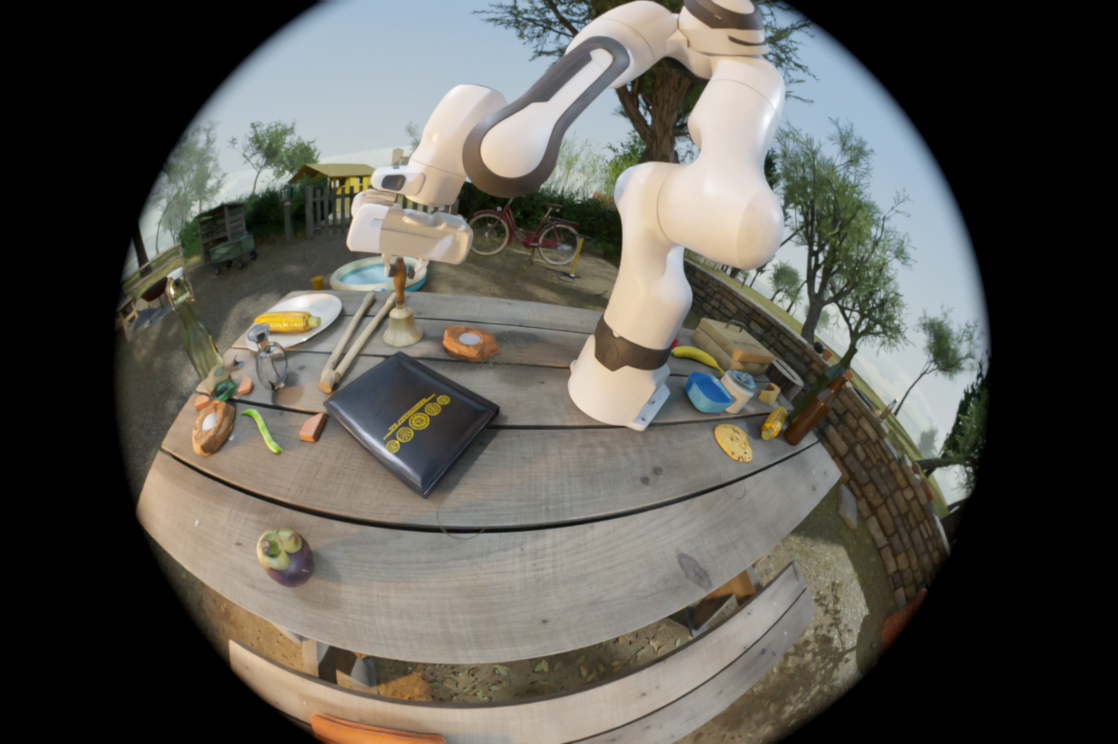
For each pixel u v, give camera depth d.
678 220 0.226
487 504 0.255
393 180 0.225
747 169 0.154
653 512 0.286
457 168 0.253
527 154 0.190
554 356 0.510
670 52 0.142
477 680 0.374
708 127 0.163
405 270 0.369
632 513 0.307
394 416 0.280
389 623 0.125
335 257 2.597
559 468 0.315
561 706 0.188
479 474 0.282
